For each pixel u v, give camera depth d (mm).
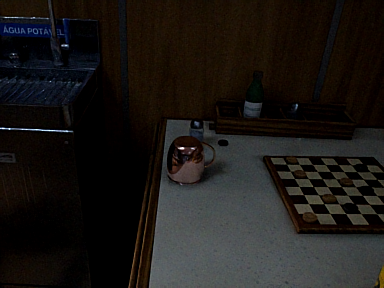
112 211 1468
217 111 1142
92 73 1051
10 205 1012
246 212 820
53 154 919
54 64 1105
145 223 783
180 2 1051
